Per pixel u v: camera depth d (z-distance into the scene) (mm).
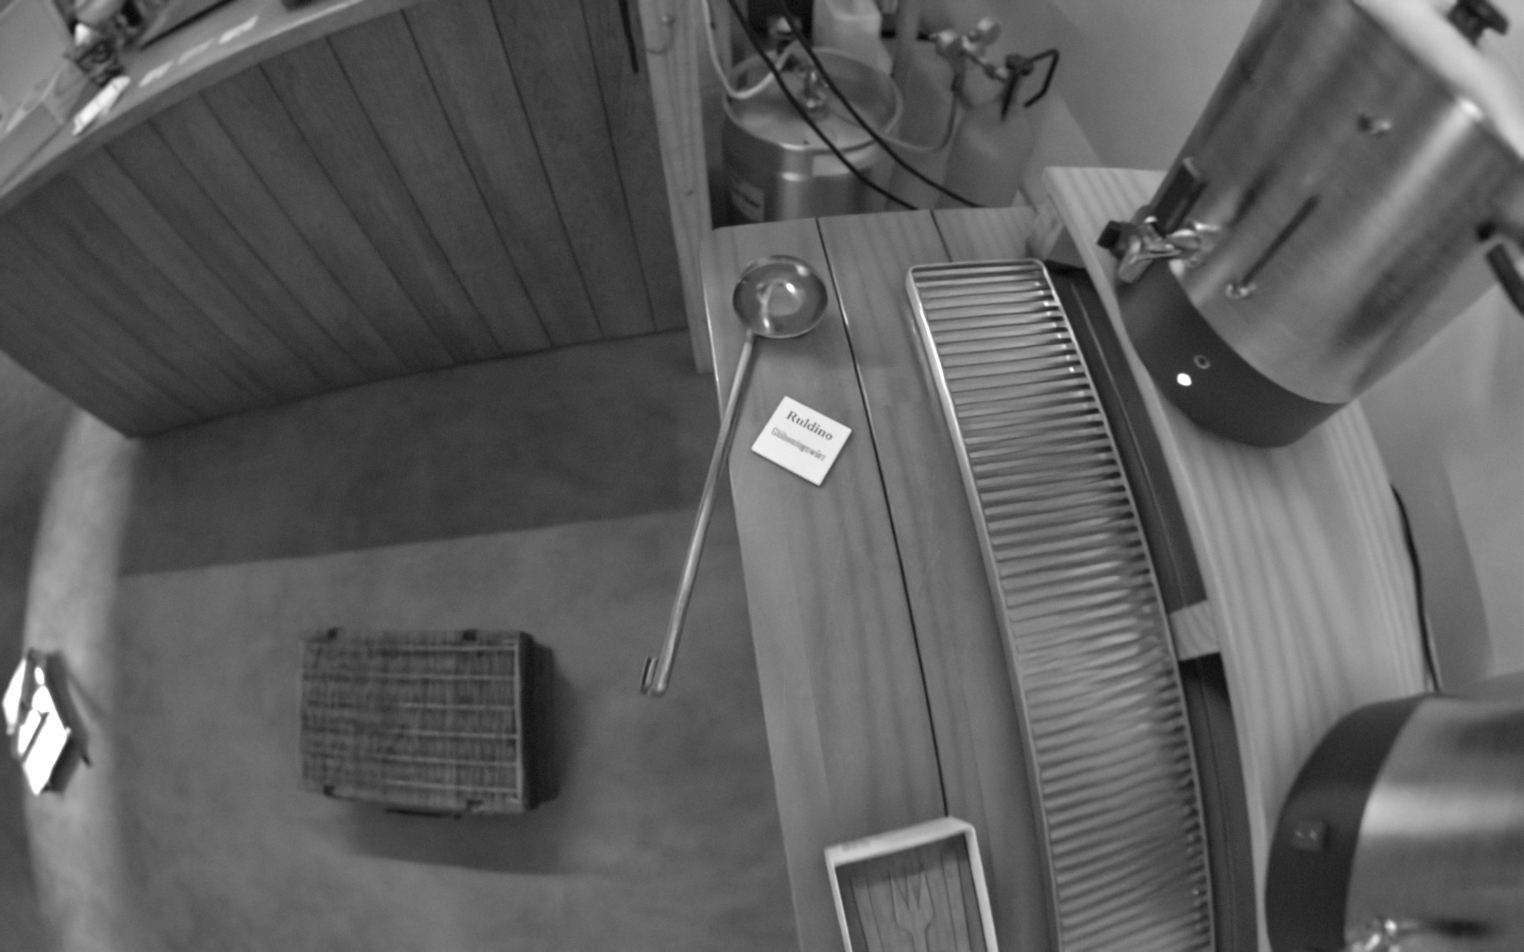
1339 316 283
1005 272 604
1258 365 355
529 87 833
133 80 607
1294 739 351
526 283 1245
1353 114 204
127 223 795
